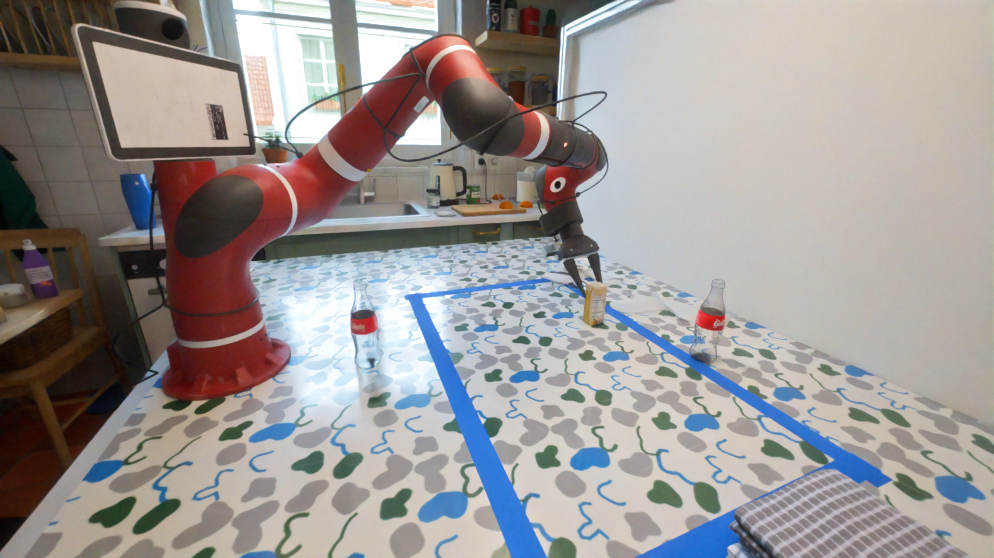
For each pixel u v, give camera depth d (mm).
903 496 492
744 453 557
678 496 488
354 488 493
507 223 1860
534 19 2031
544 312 1013
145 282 1409
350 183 778
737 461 543
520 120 632
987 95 589
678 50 1100
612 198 1435
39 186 1669
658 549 423
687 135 1100
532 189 2138
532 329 919
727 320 958
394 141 750
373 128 707
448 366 763
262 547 420
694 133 1078
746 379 734
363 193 2054
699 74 1045
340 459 537
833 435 595
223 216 586
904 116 677
